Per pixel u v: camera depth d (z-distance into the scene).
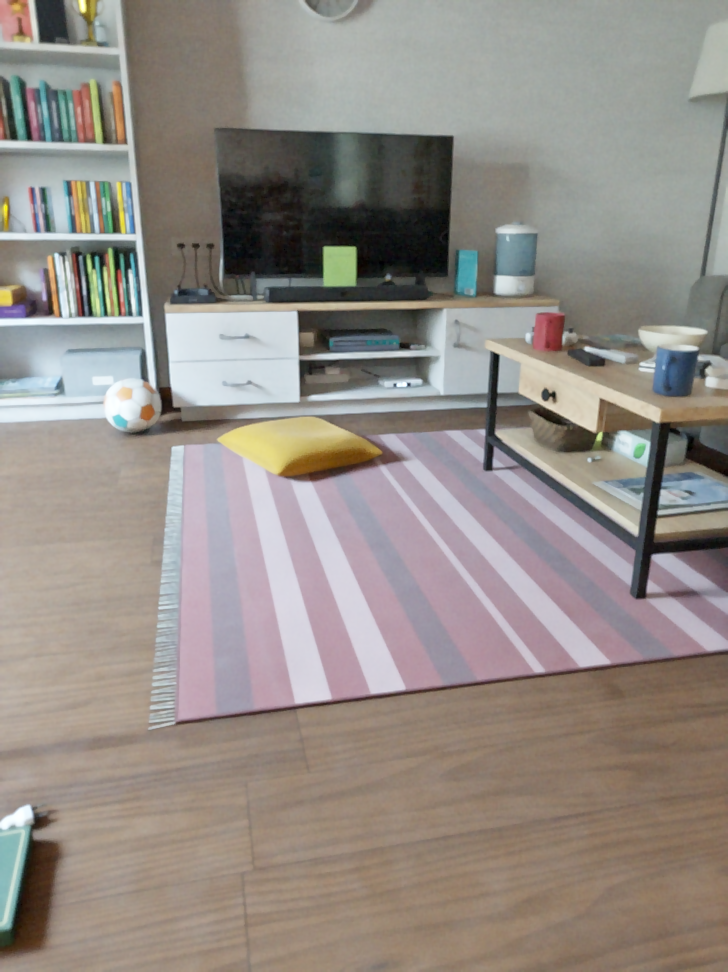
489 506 2.096
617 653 1.386
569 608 1.545
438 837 0.977
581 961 0.817
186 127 3.030
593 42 3.272
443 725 1.193
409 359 3.544
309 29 3.016
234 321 2.851
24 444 2.662
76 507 2.085
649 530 1.534
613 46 3.296
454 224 3.389
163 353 3.288
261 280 3.281
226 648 1.392
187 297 2.939
